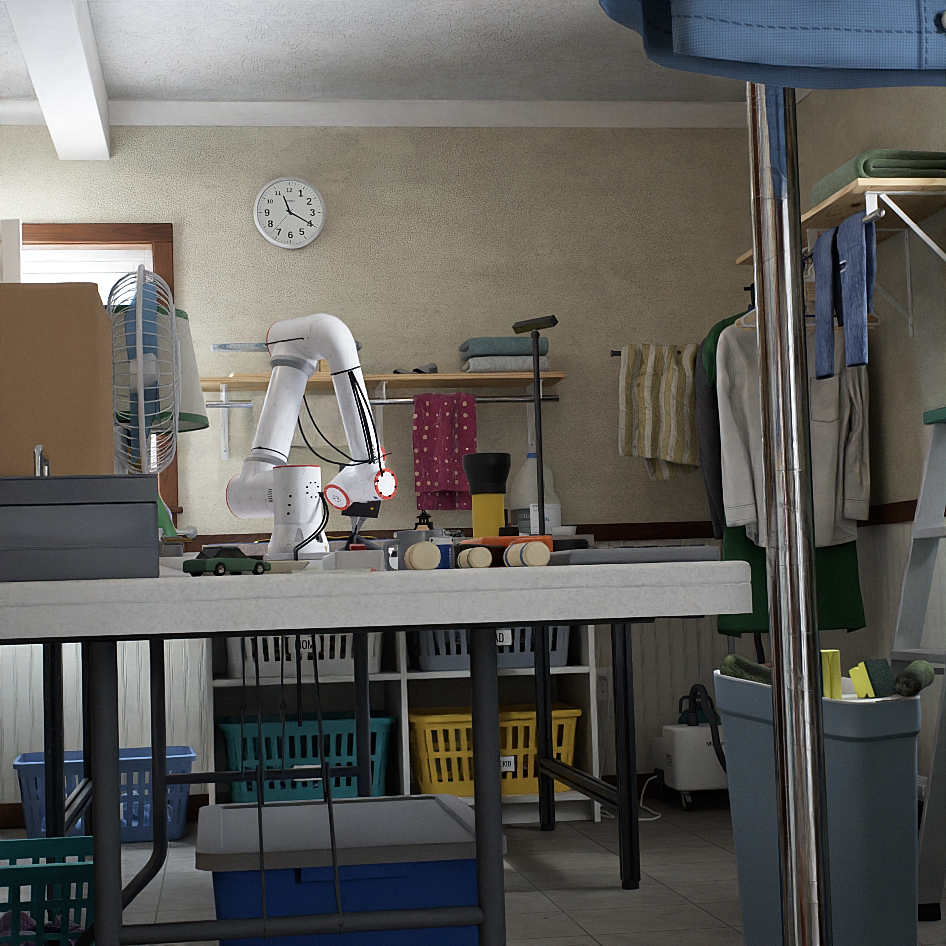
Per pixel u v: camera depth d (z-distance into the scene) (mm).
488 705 1656
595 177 6483
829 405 5501
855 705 3377
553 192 6458
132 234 6224
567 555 1552
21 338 1807
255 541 6224
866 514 5485
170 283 6231
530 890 4450
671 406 6006
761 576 5520
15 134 6211
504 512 2565
